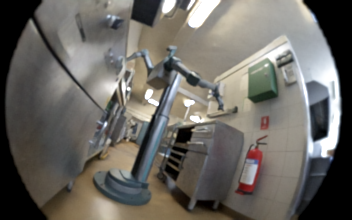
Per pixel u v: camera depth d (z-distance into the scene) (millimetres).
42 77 123
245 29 2006
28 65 79
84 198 460
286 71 815
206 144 1015
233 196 871
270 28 1639
